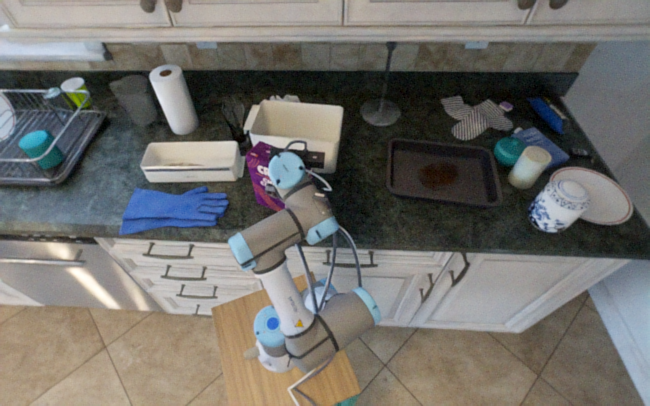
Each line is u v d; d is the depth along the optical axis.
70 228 1.019
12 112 1.253
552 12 0.763
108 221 1.021
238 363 0.941
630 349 1.490
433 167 1.101
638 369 1.454
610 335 1.590
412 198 1.014
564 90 1.283
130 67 1.346
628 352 1.499
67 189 1.107
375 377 1.519
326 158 1.046
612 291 1.599
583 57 1.193
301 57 1.266
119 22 0.846
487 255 1.038
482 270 1.095
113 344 1.649
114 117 1.330
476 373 1.513
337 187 1.070
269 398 0.886
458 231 0.954
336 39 0.829
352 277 1.196
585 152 1.107
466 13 0.776
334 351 0.612
